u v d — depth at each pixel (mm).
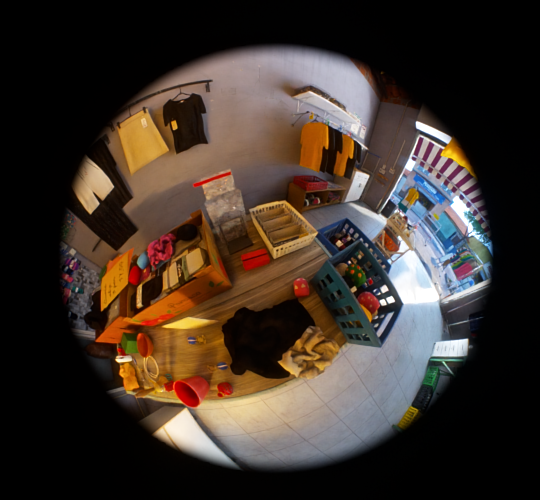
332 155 917
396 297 206
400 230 839
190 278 260
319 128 571
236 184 1173
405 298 864
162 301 200
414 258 1291
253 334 267
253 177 1204
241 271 419
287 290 385
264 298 368
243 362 201
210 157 719
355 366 554
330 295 310
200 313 321
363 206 2121
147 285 220
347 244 615
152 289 218
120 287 147
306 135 751
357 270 304
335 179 1798
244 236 505
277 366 212
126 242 584
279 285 394
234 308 344
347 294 227
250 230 536
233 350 245
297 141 934
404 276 1067
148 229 790
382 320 216
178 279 247
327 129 530
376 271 278
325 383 504
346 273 332
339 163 1080
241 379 203
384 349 571
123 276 173
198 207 1118
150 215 710
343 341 274
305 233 442
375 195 1858
